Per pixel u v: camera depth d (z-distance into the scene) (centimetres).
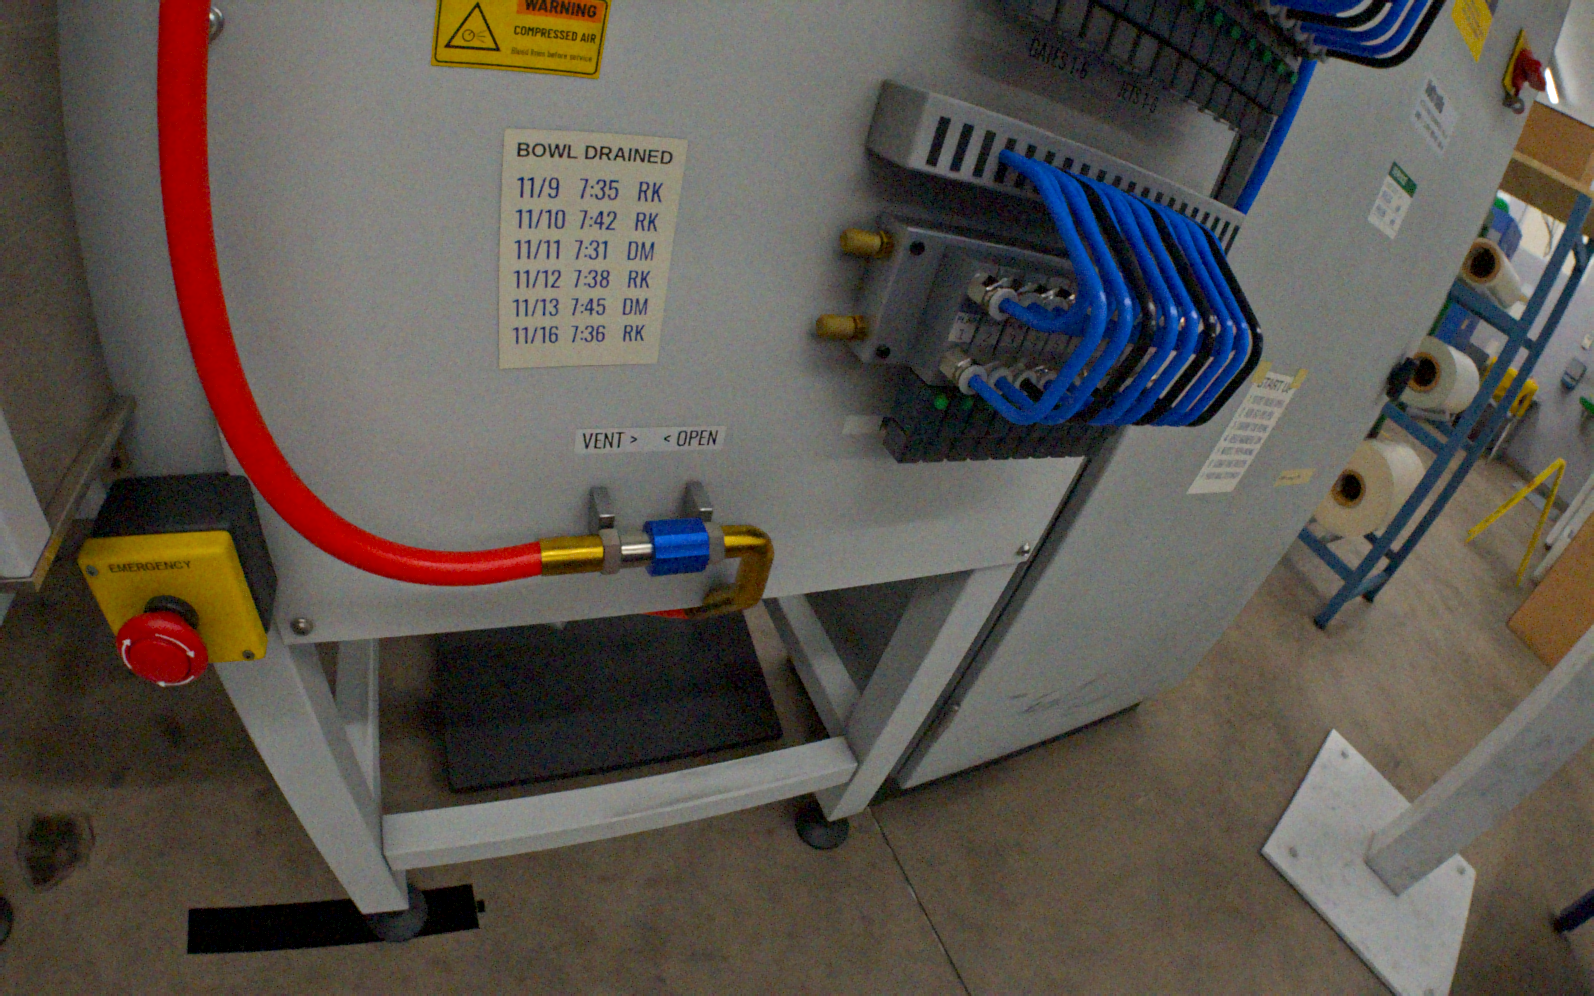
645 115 23.5
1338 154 39.4
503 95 21.1
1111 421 28.0
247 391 19.9
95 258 17.9
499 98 21.1
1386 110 38.3
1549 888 85.5
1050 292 28.9
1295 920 80.1
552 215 24.6
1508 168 100.1
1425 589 186.1
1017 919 77.1
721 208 27.1
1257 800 99.5
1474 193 51.7
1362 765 108.8
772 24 22.9
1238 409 54.8
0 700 57.6
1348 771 106.9
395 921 58.9
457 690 80.3
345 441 26.6
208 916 52.2
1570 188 82.1
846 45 24.3
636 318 28.8
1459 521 263.6
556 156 23.2
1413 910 80.6
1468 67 38.7
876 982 67.8
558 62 21.1
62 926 43.0
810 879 77.3
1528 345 118.9
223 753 67.6
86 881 48.1
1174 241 27.2
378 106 19.5
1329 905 81.3
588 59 21.4
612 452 32.6
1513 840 96.8
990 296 27.4
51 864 47.1
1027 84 28.0
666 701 89.1
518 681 84.0
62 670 65.4
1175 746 107.0
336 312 23.3
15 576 13.5
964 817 88.8
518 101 21.4
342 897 60.1
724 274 29.1
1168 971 72.5
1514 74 41.0
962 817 88.8
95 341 19.2
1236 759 106.8
